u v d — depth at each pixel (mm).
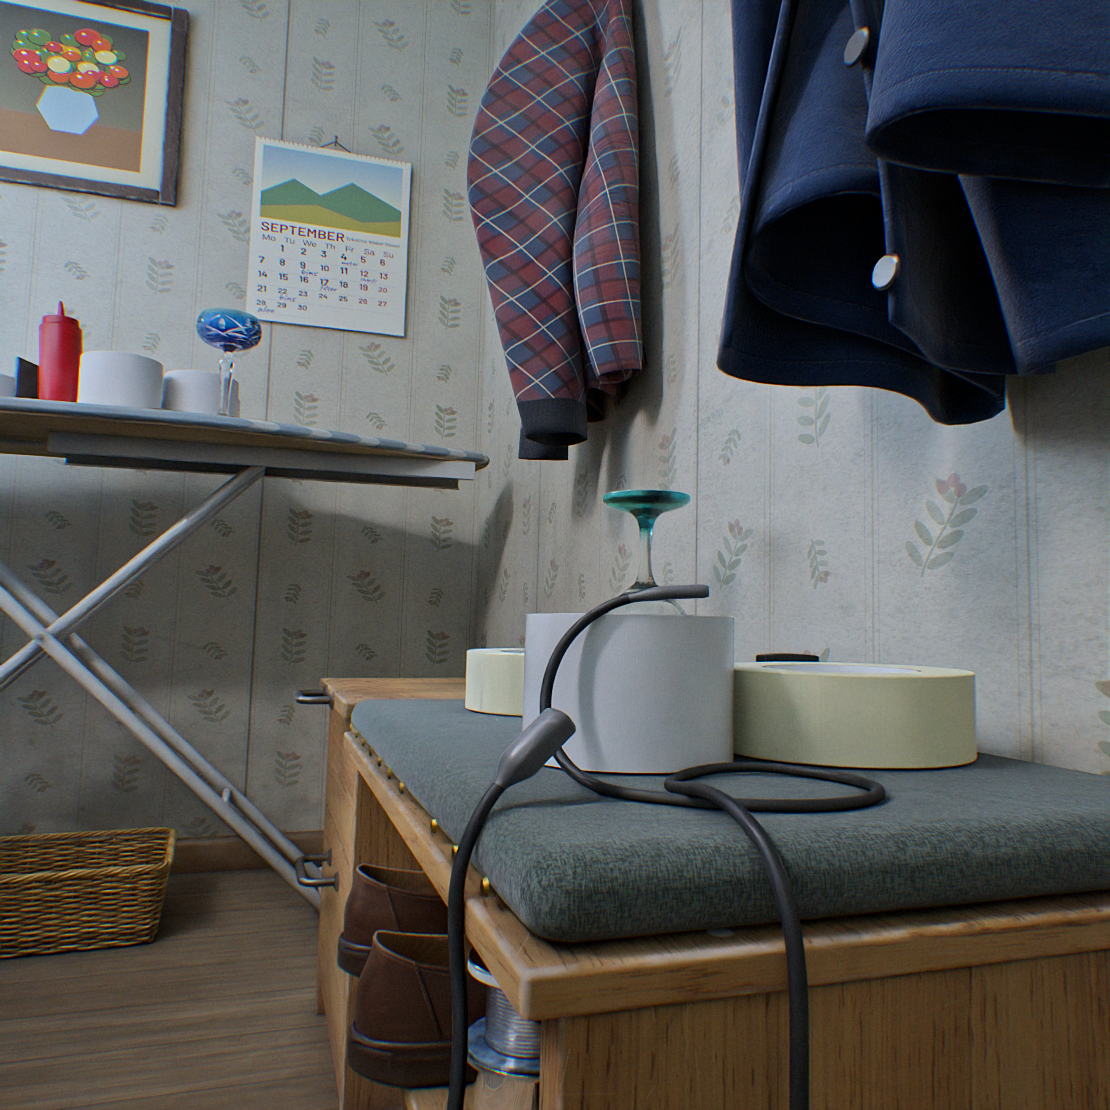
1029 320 387
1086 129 370
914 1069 274
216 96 1680
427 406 1759
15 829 1485
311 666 1652
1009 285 392
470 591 1757
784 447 734
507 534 1559
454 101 1827
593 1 1068
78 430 1251
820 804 310
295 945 1215
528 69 1041
